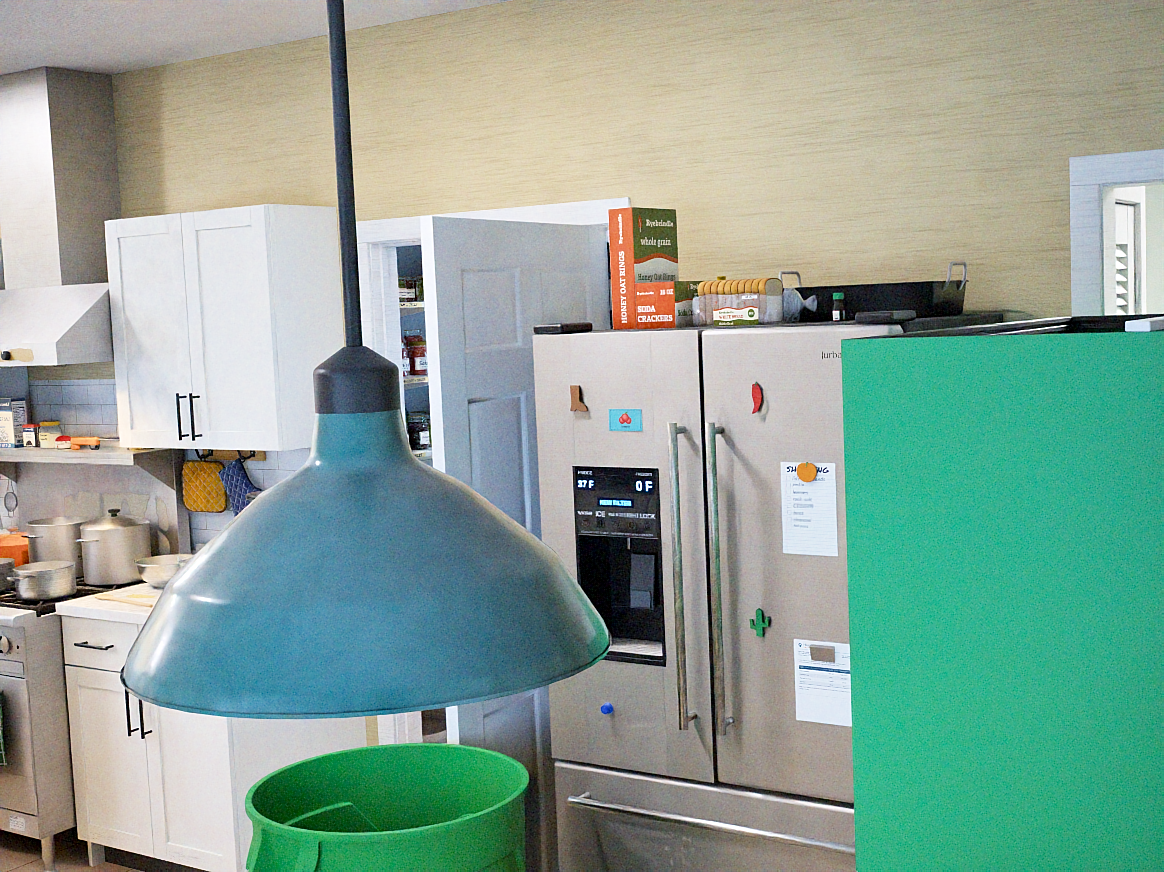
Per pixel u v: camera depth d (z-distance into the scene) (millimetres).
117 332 5057
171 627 955
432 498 991
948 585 2384
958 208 3758
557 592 995
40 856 5131
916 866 2462
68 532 5358
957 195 3756
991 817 2382
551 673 944
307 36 4867
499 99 4499
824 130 3935
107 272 5425
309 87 4913
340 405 1008
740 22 4038
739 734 3342
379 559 937
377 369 1011
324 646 899
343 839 2971
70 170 5284
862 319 3089
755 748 3323
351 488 983
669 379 3353
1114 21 3509
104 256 5413
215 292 4790
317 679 890
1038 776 2332
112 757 4848
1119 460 2216
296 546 949
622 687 3504
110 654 4791
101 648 4748
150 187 5378
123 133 5429
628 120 4260
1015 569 2321
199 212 4784
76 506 5633
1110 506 2230
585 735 3576
